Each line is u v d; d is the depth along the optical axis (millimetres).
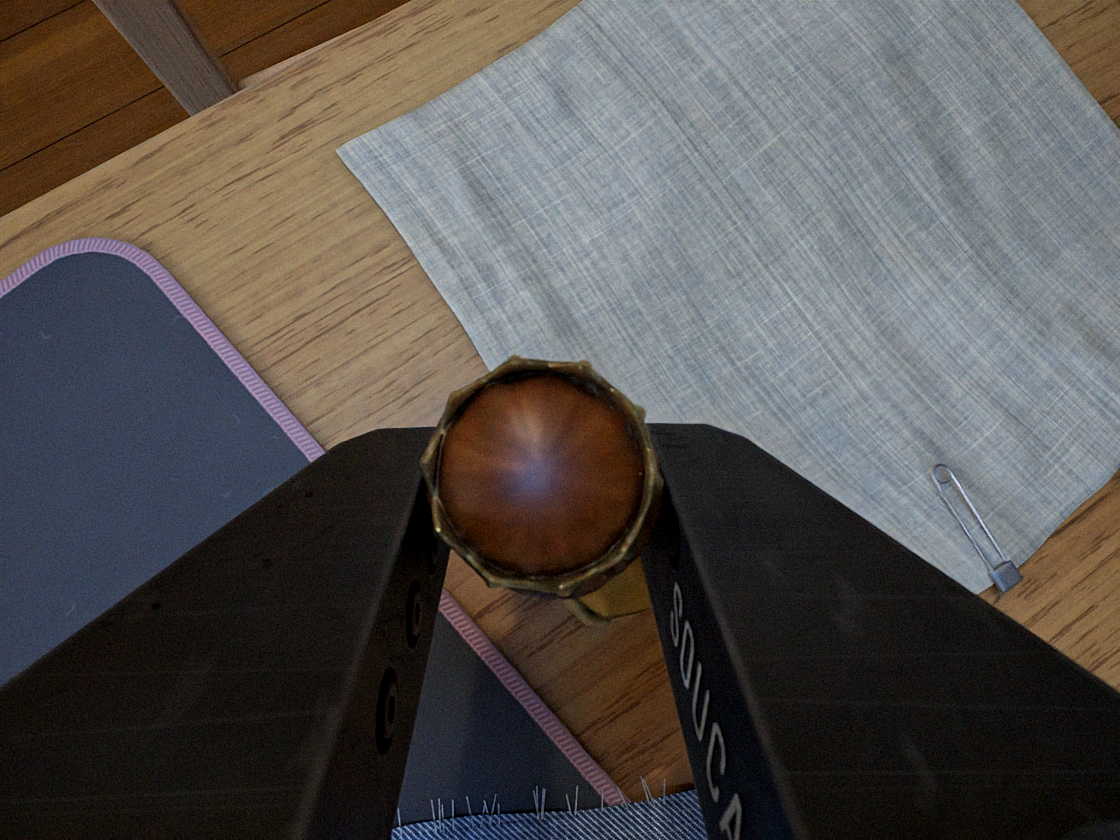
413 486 83
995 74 205
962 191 199
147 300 179
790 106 202
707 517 76
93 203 186
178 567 68
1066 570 185
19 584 167
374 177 188
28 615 166
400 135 191
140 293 180
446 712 167
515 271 188
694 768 71
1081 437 189
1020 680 54
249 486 173
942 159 201
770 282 191
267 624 60
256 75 366
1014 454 186
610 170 193
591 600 129
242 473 174
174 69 315
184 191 188
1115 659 182
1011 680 54
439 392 183
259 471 174
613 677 174
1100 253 197
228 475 173
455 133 192
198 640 58
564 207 192
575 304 187
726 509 78
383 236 189
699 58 202
